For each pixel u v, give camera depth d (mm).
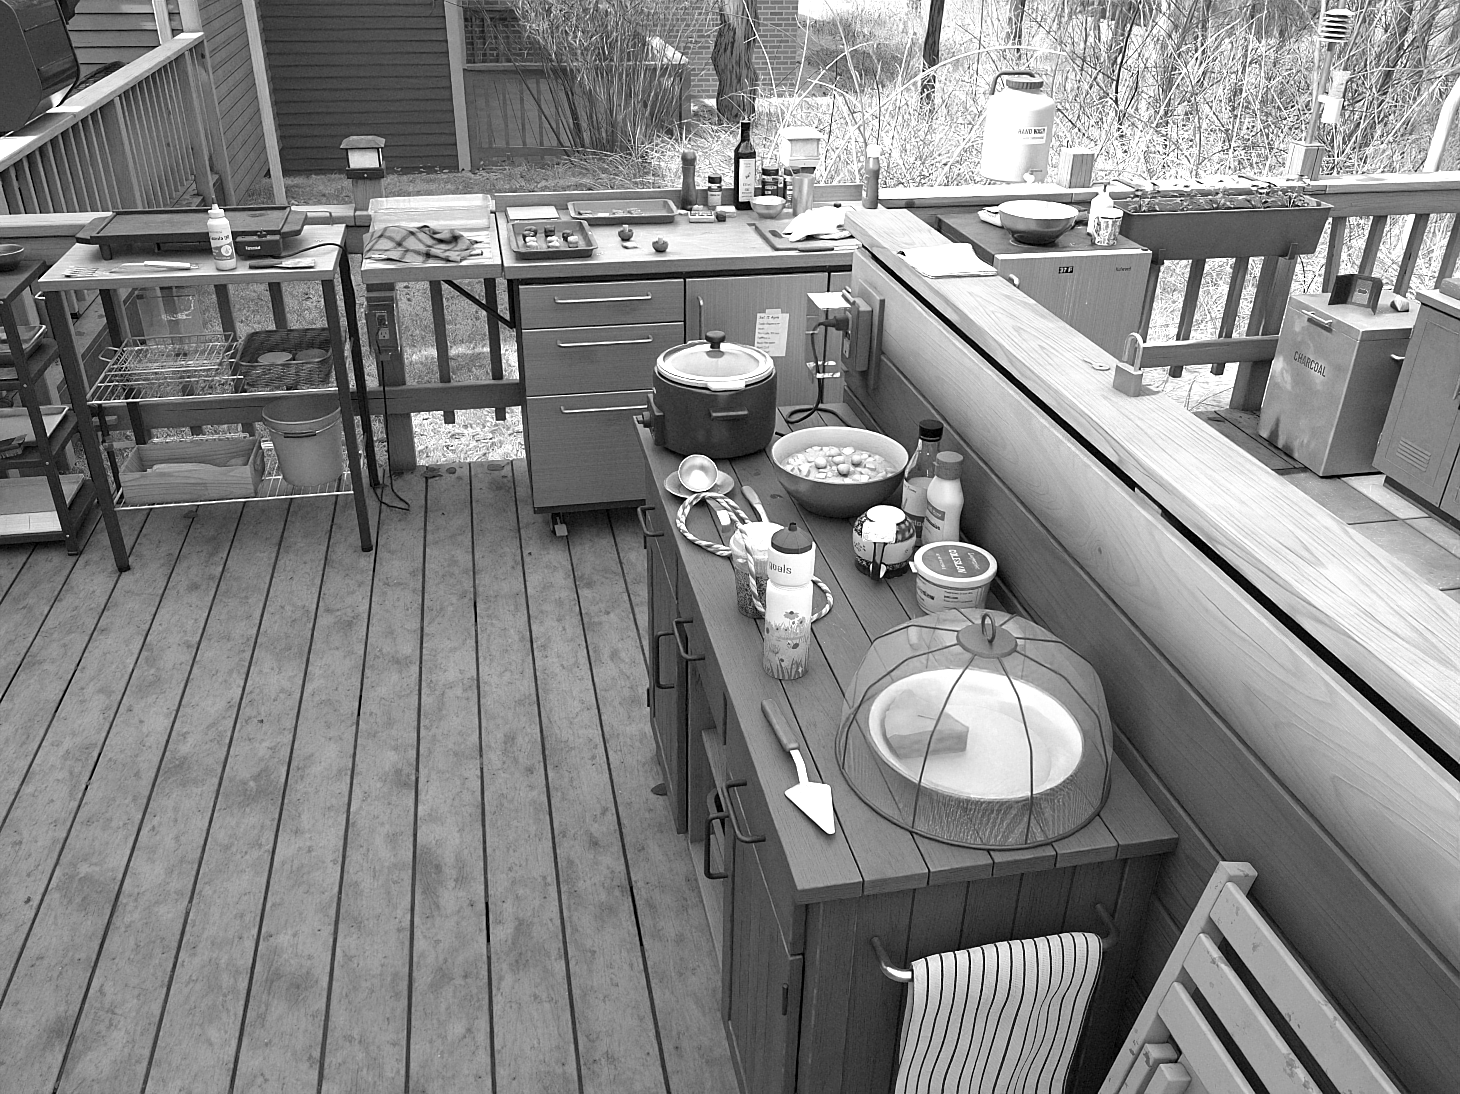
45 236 3567
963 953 1345
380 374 4018
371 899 2428
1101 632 1521
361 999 2211
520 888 2461
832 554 1946
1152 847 1377
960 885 1381
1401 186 4393
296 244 3468
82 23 7841
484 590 3493
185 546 3694
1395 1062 1060
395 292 3926
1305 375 4269
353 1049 2116
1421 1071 1029
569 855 2546
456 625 3326
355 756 2827
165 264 3204
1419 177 4448
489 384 4073
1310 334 4225
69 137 5263
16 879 2461
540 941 2338
